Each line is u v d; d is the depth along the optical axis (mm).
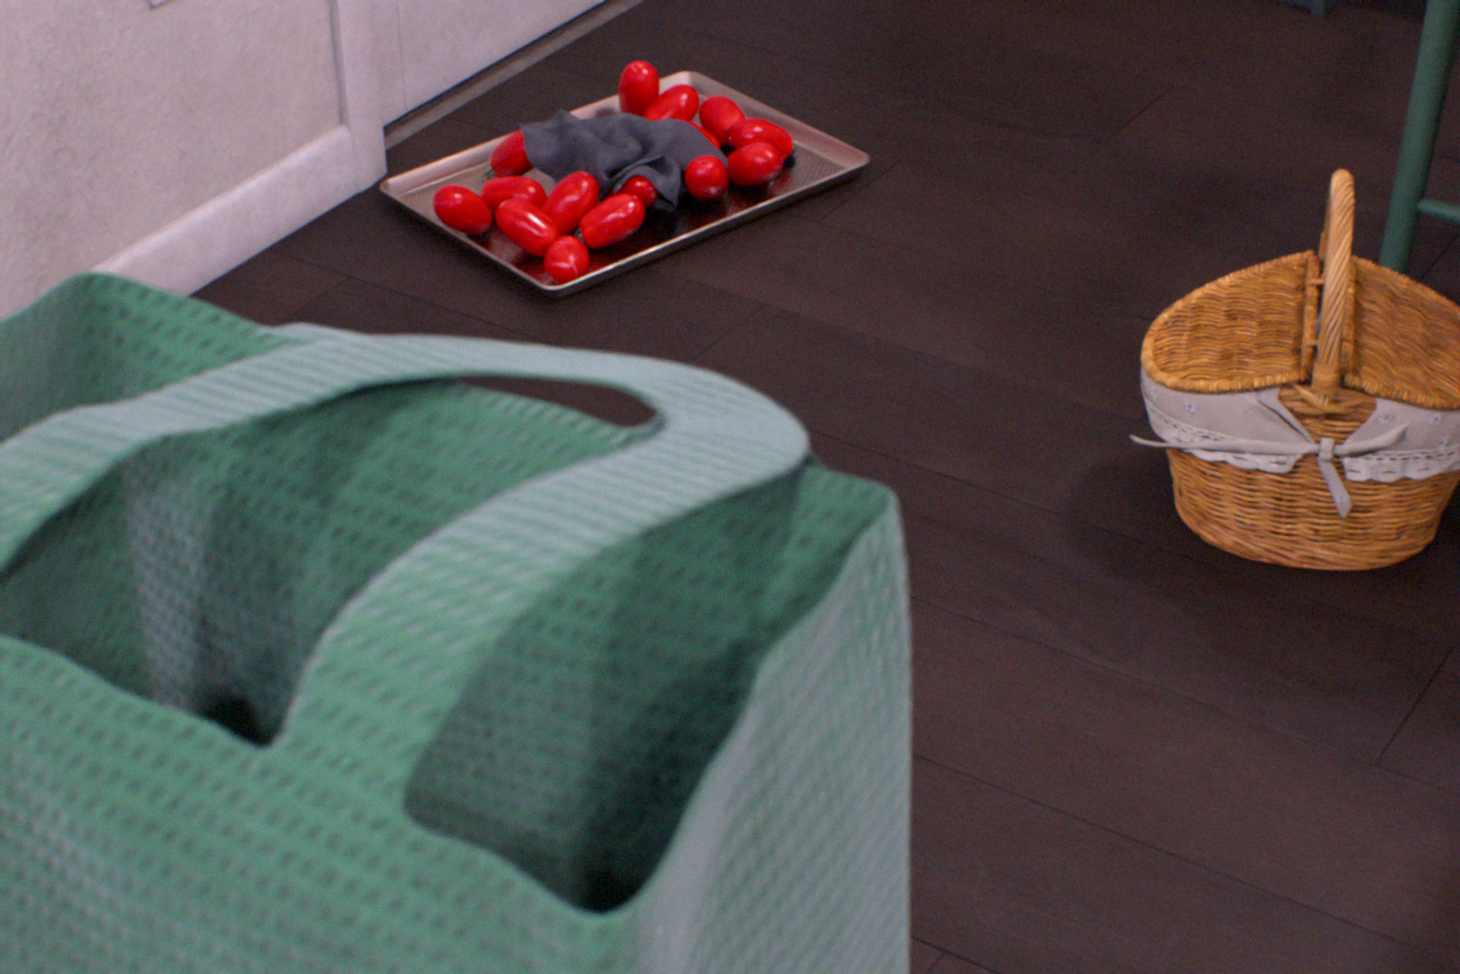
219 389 705
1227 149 2898
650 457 657
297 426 751
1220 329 2196
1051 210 2772
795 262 2679
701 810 558
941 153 2893
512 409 731
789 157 2885
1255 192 2806
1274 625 2133
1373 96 3021
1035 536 2250
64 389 783
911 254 2690
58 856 610
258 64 2644
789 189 2818
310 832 561
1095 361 2501
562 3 3183
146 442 649
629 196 2684
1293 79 3062
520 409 730
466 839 774
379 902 555
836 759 638
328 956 569
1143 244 2704
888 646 655
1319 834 1909
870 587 642
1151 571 2202
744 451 671
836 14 3236
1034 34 3177
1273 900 1849
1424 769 1970
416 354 747
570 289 2614
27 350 756
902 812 690
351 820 555
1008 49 3139
